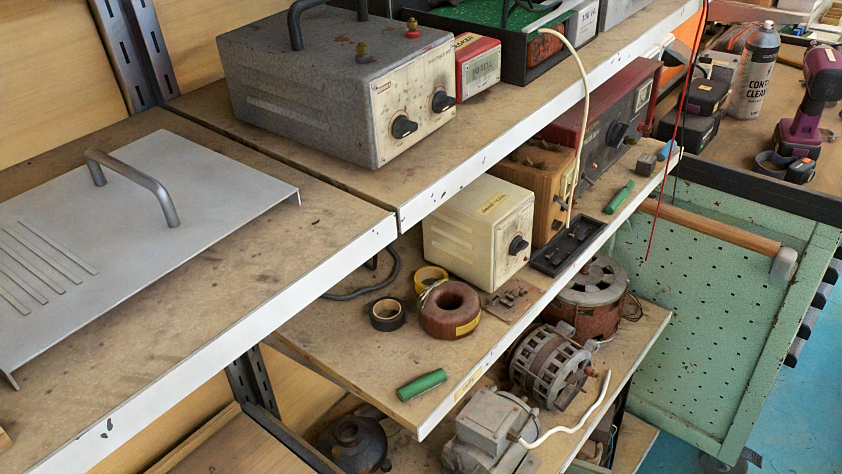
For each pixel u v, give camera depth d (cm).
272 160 60.6
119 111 70.5
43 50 62.2
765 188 115.8
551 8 76.7
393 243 100.3
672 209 120.6
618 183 111.1
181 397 41.2
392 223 52.9
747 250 126.5
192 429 98.4
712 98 124.0
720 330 140.7
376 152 55.2
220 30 76.7
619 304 129.7
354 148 56.2
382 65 53.0
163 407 40.3
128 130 67.1
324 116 56.5
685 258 137.0
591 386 126.4
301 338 84.6
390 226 52.8
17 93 61.8
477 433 99.3
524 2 79.0
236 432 96.2
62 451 35.5
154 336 42.4
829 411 187.5
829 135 130.4
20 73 61.4
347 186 56.5
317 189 56.1
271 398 108.6
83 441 36.4
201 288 46.1
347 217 52.4
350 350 82.5
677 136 125.3
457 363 79.9
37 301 43.1
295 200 54.1
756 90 132.7
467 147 60.9
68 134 67.1
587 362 119.0
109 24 64.7
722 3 190.6
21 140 63.6
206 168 56.4
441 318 80.9
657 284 145.6
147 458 93.2
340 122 55.5
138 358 40.9
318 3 56.5
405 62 54.3
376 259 90.4
